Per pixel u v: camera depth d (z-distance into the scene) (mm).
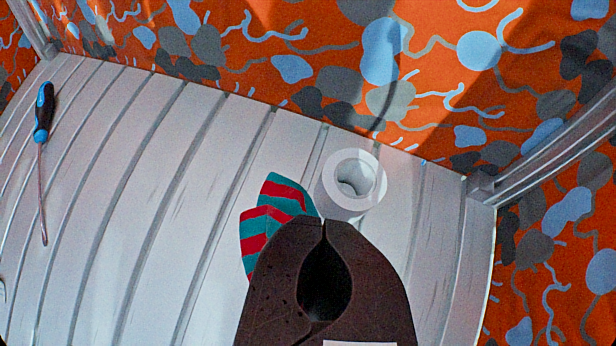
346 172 253
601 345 61
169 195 254
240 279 222
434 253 253
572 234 143
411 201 276
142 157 258
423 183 293
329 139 296
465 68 178
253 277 92
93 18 232
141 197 239
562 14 94
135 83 301
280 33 212
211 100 301
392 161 295
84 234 208
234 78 283
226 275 221
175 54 270
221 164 268
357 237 134
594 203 125
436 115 236
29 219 193
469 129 233
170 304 200
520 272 198
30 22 230
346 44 203
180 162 262
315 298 138
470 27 146
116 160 251
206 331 194
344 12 177
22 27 220
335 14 181
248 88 292
